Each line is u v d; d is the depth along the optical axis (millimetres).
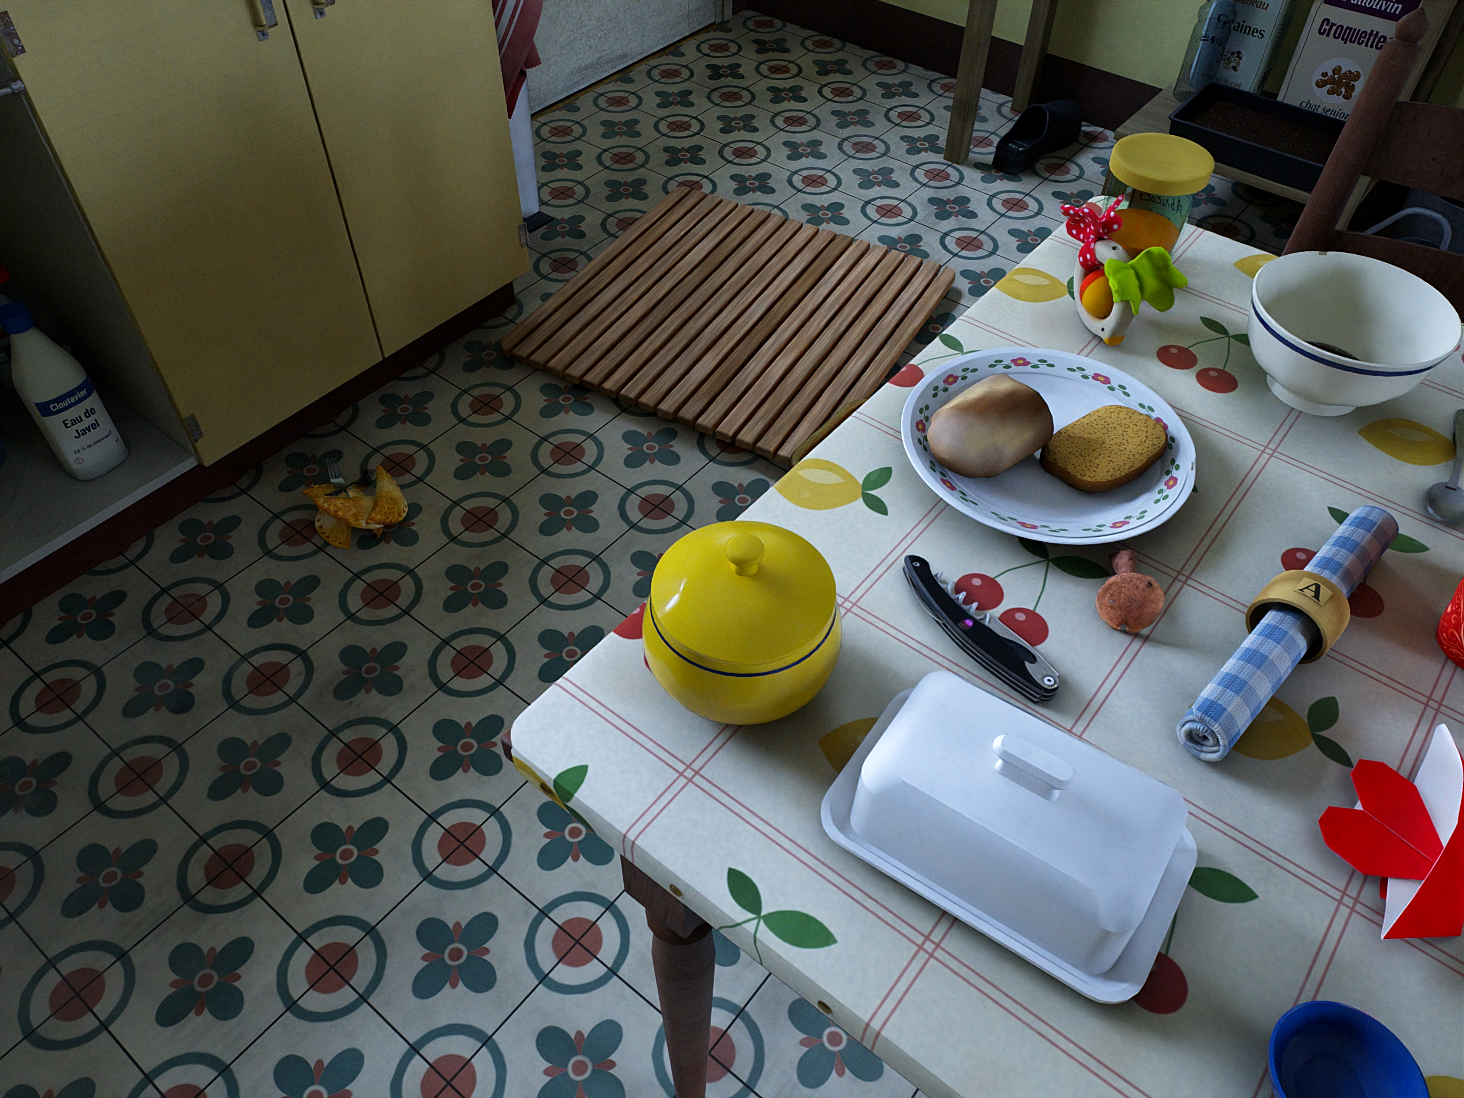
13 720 1479
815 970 513
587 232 2303
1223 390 803
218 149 1440
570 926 1295
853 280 2131
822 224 2334
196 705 1498
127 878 1330
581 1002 1236
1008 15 2621
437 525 1730
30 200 1443
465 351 2028
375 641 1575
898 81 2792
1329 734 604
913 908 534
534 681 1531
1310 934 527
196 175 1433
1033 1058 488
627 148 2545
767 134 2597
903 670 630
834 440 761
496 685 1526
